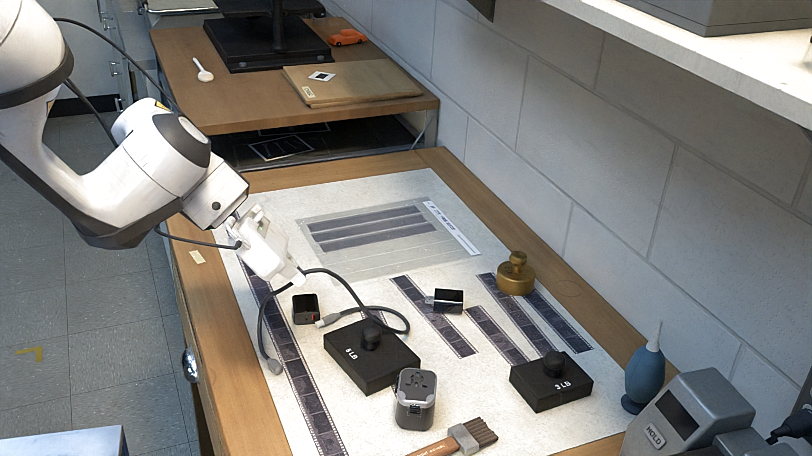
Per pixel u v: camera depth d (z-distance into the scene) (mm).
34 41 686
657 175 1083
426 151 1713
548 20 1275
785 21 679
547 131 1335
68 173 826
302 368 1068
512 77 1418
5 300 2611
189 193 962
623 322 1193
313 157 1709
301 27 2053
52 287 2688
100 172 871
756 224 927
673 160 1047
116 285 2717
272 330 1138
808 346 883
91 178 872
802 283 877
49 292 2662
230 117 1581
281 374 1055
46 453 1036
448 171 1629
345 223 1421
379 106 1676
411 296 1229
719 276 1000
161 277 2772
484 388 1049
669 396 827
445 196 1531
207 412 1288
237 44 1900
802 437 861
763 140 896
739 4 648
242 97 1681
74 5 3748
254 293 1217
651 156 1088
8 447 1042
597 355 1121
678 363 1107
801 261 873
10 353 2378
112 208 860
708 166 987
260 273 933
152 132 862
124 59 2768
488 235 1406
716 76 600
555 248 1375
